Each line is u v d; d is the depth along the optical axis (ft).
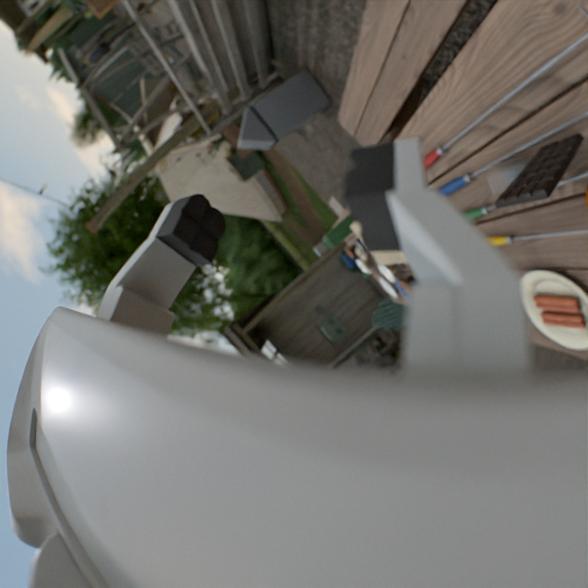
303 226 28.779
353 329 20.264
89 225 7.027
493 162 1.260
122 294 0.212
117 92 22.881
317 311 19.847
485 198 1.596
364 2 2.844
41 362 0.207
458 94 1.151
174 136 7.001
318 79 5.933
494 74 0.848
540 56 0.550
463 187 1.732
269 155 17.220
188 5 3.052
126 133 8.302
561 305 1.350
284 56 6.093
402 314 8.247
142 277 0.240
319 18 3.889
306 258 48.231
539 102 0.742
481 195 1.613
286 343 20.241
